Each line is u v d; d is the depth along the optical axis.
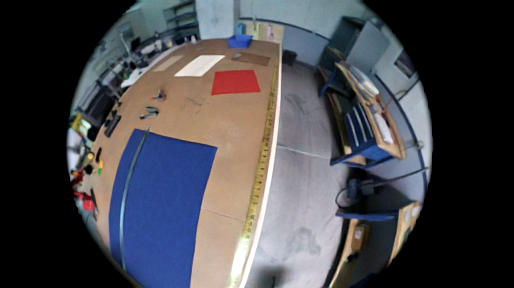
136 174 0.331
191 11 1.204
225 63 0.710
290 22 1.408
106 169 0.298
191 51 0.888
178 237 0.259
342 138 1.210
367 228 0.563
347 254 0.555
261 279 0.629
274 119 0.491
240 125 0.465
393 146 0.520
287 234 0.894
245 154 0.413
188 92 0.547
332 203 1.033
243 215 0.322
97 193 0.213
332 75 1.321
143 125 0.440
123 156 0.352
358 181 0.958
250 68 0.684
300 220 0.960
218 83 0.584
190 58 0.783
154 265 0.166
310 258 0.736
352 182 1.027
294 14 1.187
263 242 0.854
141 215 0.262
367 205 0.854
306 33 1.540
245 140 0.437
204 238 0.274
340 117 1.385
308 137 1.401
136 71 0.805
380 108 0.783
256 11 1.307
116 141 0.382
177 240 0.252
